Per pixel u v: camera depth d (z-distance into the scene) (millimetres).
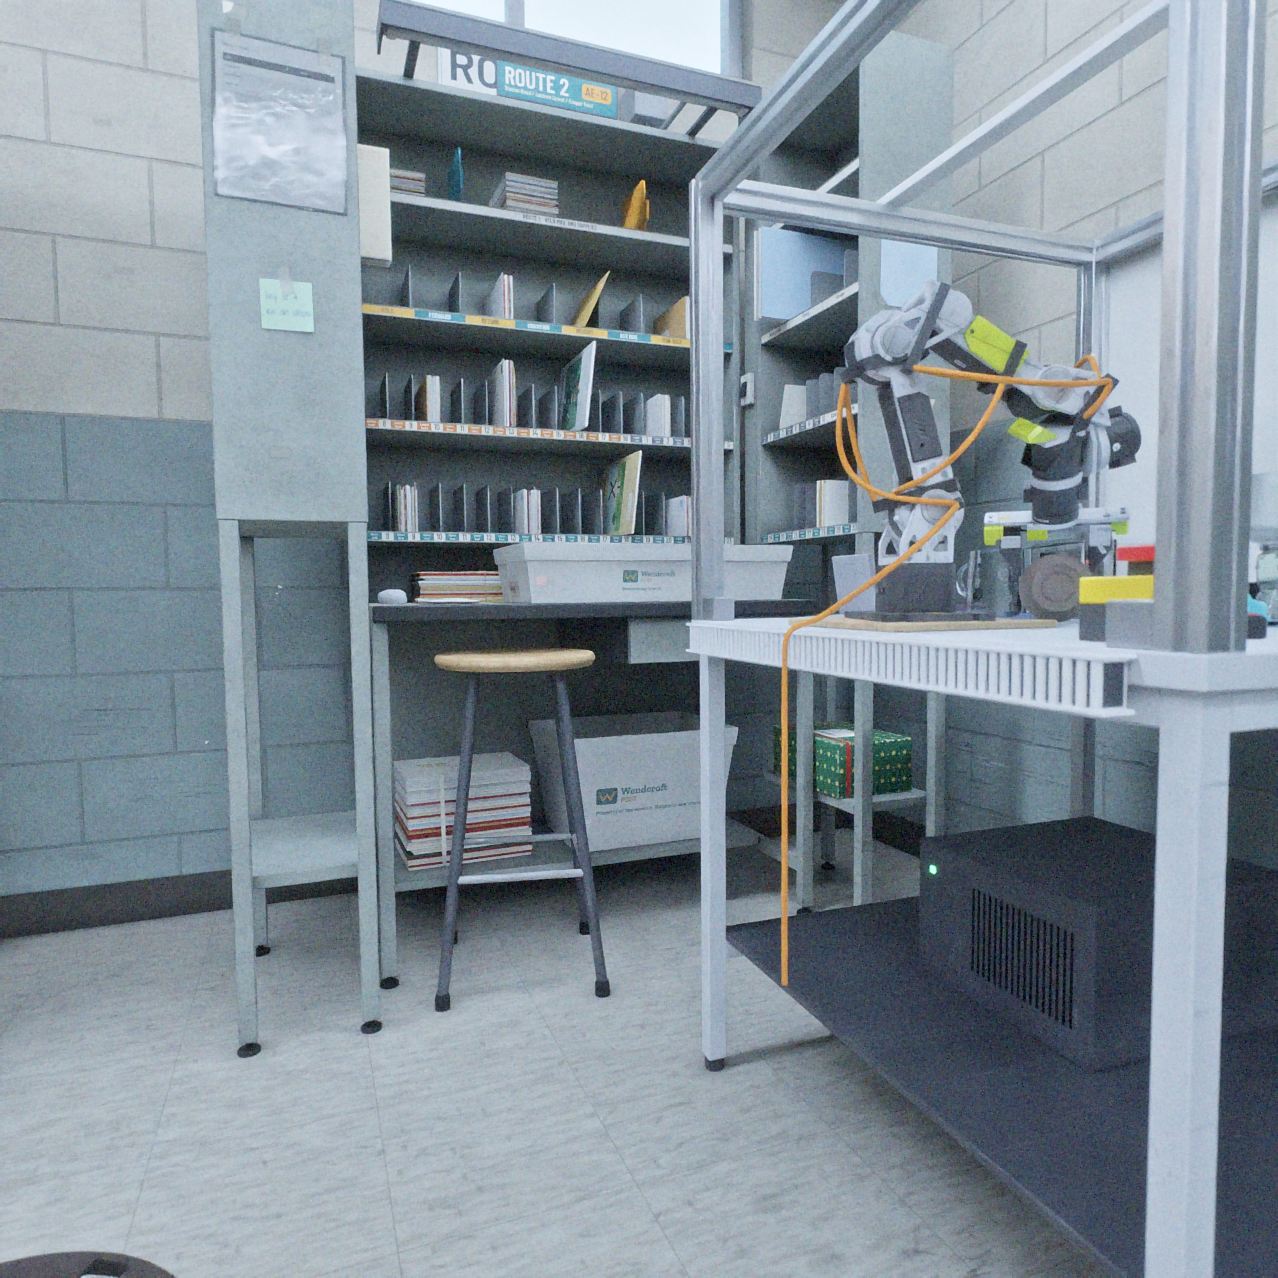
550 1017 1552
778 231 2059
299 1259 992
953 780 2312
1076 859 1125
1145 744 1778
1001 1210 1059
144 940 1919
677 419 2334
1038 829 1267
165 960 1812
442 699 2260
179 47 1976
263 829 1738
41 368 1910
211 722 2073
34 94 1879
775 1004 1592
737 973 1723
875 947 1305
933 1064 982
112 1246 1015
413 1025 1528
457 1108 1280
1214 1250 703
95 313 1942
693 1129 1225
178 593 2033
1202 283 553
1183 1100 593
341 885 2200
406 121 2084
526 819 2061
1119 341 1550
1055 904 1001
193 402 2024
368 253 1670
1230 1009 1032
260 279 1376
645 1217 1053
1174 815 594
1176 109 567
